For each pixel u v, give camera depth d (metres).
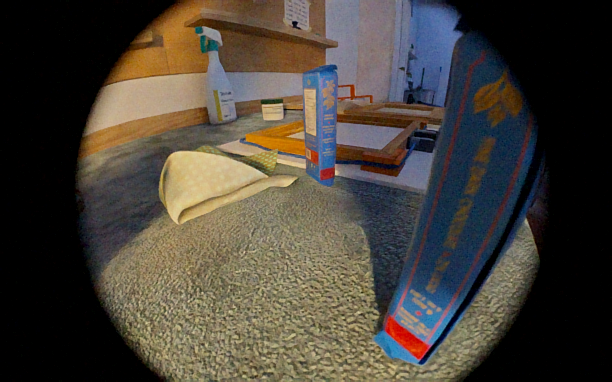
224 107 0.593
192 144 0.406
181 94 0.613
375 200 0.193
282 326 0.093
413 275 0.062
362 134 0.410
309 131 0.207
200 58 0.611
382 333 0.086
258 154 0.305
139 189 0.227
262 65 0.830
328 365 0.078
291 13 0.871
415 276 0.062
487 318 0.088
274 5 0.780
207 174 0.177
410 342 0.071
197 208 0.175
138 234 0.153
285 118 0.667
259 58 0.806
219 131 0.513
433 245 0.053
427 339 0.063
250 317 0.097
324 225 0.161
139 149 0.402
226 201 0.182
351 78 1.589
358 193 0.207
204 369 0.075
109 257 0.129
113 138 0.455
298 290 0.111
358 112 0.644
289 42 0.918
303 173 0.255
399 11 1.388
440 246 0.052
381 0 1.301
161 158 0.333
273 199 0.199
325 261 0.129
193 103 0.655
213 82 0.548
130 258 0.129
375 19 1.388
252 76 0.825
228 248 0.140
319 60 1.151
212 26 0.578
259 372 0.075
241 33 0.703
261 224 0.164
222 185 0.178
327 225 0.161
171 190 0.167
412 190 0.205
